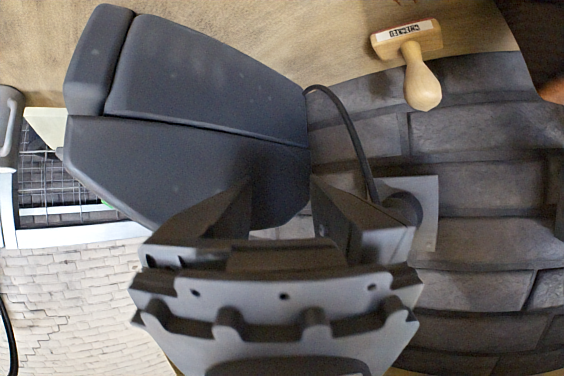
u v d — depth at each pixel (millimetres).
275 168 181
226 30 126
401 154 201
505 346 88
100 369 591
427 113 175
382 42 125
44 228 183
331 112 255
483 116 132
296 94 214
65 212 671
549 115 73
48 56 61
